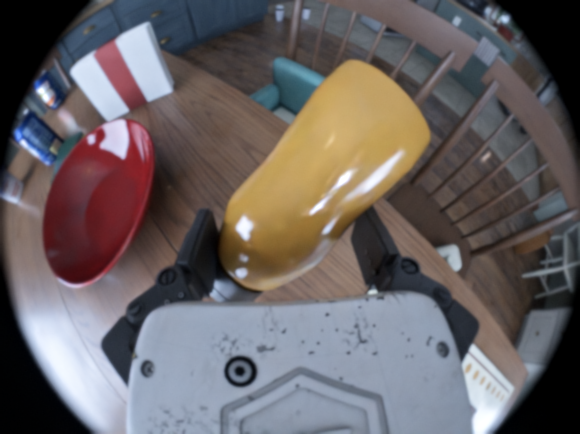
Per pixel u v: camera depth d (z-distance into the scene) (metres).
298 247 0.096
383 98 0.073
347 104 0.076
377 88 0.072
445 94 1.522
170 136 0.232
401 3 0.223
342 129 0.079
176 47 1.309
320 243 0.099
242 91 1.276
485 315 0.180
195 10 1.109
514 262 1.001
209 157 0.224
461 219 0.509
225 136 0.234
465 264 0.514
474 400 0.134
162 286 0.071
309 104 0.085
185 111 0.247
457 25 1.131
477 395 0.136
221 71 1.357
